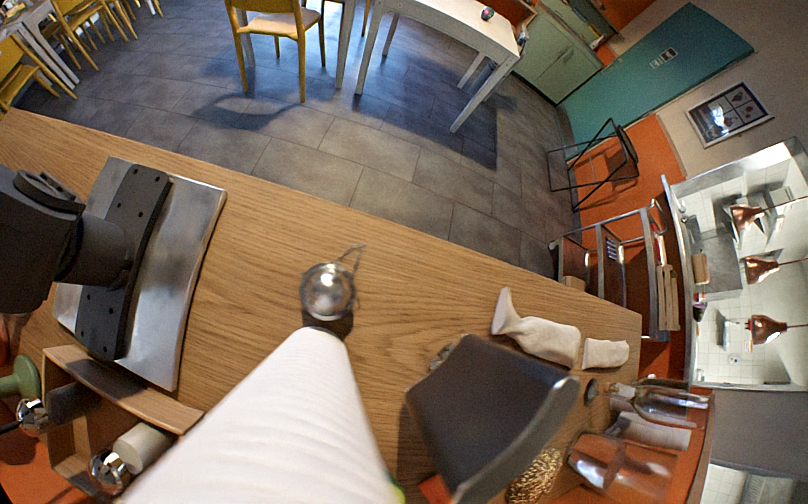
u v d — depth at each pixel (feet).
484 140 5.366
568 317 1.005
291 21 2.562
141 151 0.468
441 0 2.529
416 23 6.068
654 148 3.644
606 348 1.028
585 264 5.146
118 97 2.125
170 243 0.462
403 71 5.040
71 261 0.179
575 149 6.401
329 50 4.419
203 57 3.150
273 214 0.640
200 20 3.200
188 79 2.954
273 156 3.451
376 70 4.735
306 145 3.712
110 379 0.258
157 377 0.357
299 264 0.640
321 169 3.723
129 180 0.395
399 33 5.530
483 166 5.098
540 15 4.603
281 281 0.609
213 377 0.459
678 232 2.643
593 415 0.968
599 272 3.611
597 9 3.759
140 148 0.467
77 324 0.233
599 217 5.265
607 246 3.888
